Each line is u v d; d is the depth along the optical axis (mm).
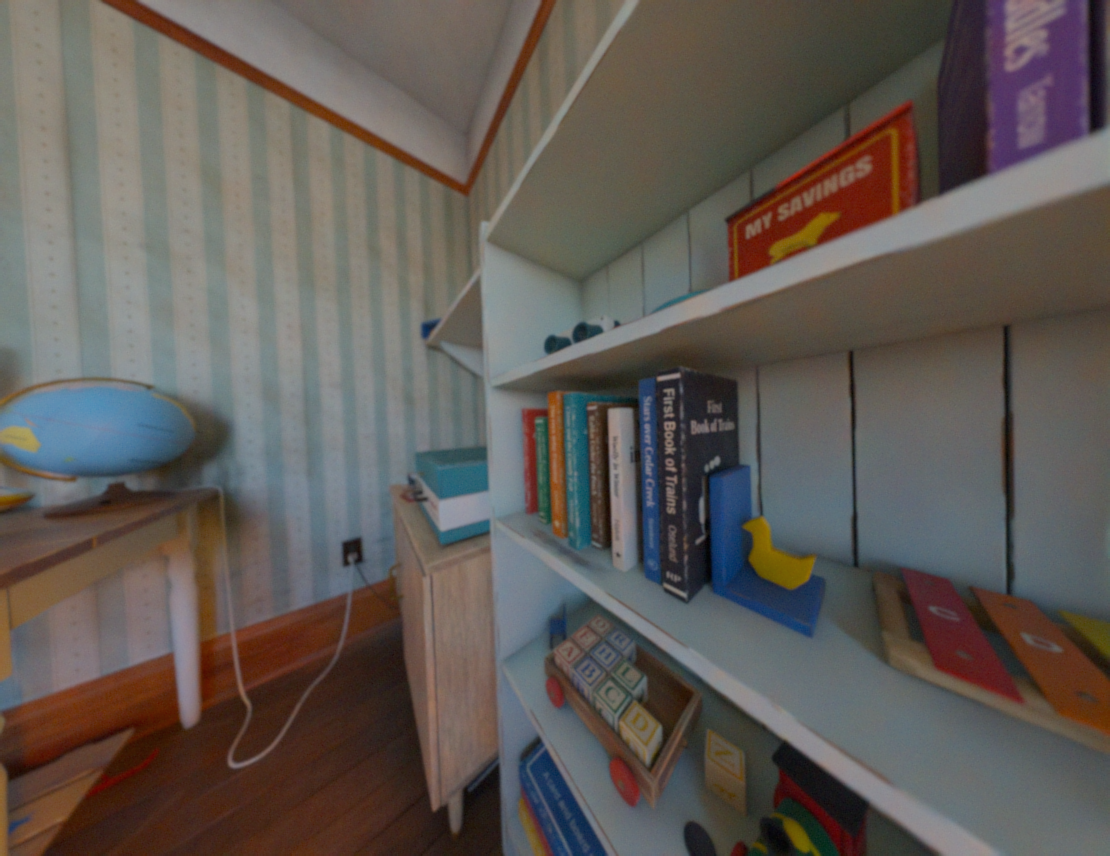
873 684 163
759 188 344
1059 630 172
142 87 739
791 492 330
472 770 490
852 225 148
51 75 657
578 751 344
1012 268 129
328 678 857
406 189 1161
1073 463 198
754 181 348
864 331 220
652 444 267
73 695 658
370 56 1046
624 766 303
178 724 735
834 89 268
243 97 859
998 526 222
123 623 711
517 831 473
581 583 289
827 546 306
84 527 476
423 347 1198
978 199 97
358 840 517
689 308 184
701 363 326
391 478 1112
